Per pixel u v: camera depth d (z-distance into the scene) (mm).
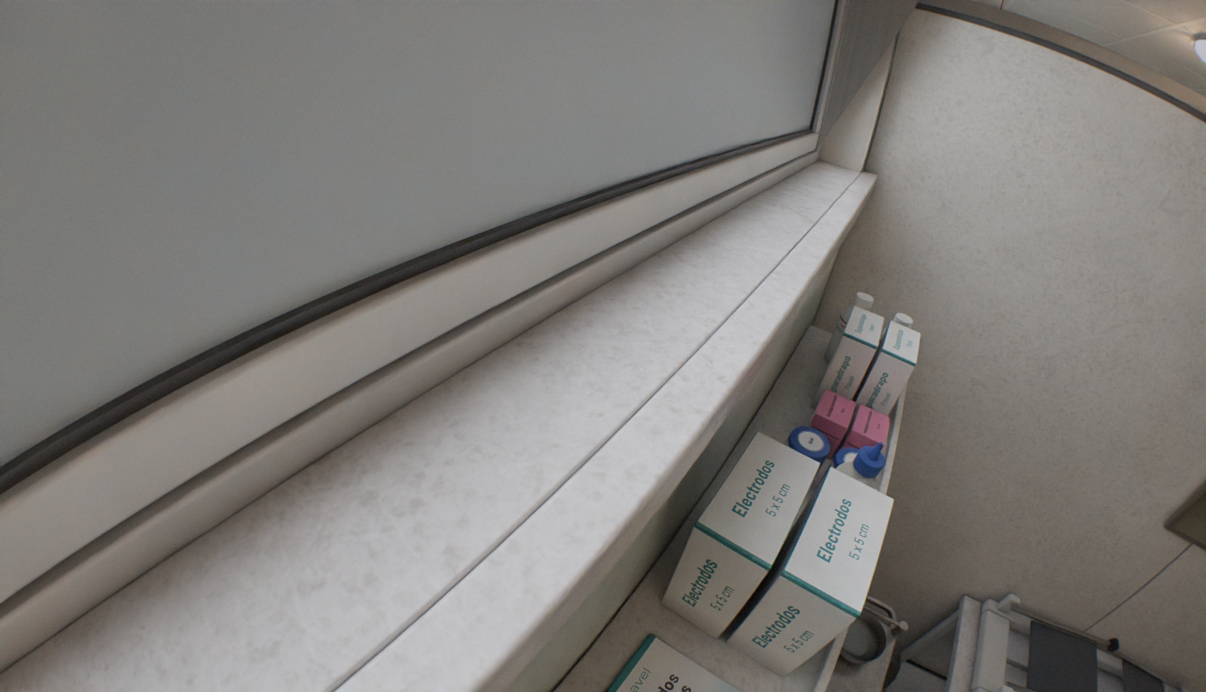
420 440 205
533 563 161
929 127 734
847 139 805
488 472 194
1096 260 609
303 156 152
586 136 284
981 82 635
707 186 442
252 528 155
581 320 298
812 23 577
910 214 830
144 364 126
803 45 577
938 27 639
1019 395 805
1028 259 704
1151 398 591
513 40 206
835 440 643
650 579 500
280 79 132
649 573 506
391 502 176
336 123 157
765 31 448
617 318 303
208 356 144
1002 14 551
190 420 137
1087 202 586
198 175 122
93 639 97
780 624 368
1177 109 398
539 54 224
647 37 290
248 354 156
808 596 332
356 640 128
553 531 173
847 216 546
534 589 152
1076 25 1330
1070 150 574
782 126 627
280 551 149
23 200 76
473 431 213
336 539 158
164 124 106
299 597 136
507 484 190
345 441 200
